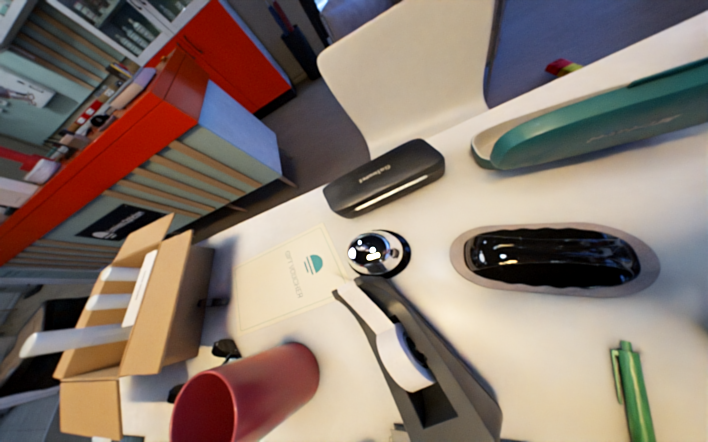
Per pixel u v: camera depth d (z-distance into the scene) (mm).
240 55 1770
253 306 298
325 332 235
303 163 1664
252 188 1356
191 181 1183
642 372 128
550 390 146
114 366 329
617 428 128
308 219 324
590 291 150
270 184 1746
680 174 163
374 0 916
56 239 1425
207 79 1103
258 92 2077
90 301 315
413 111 640
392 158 243
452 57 508
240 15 1772
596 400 136
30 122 2168
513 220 200
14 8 1381
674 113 128
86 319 332
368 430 181
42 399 1906
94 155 897
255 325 282
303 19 1880
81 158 897
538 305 167
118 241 1607
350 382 203
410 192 258
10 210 1149
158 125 835
